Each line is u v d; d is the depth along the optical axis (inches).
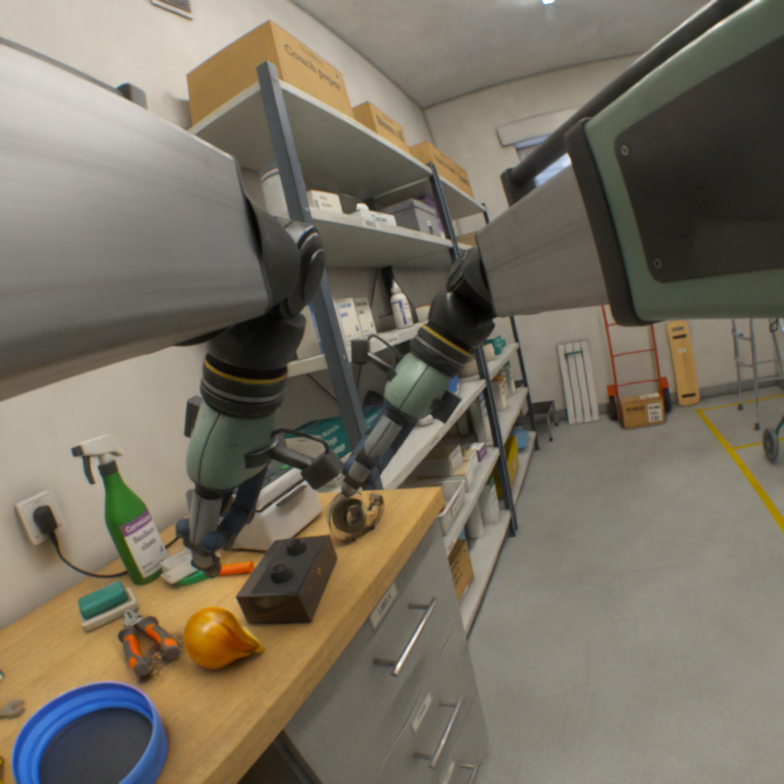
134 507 24.66
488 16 81.87
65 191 2.45
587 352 136.18
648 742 30.32
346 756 16.81
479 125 131.23
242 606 18.34
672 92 3.48
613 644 47.20
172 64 38.85
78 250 2.61
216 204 5.09
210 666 14.55
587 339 137.11
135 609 20.94
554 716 39.29
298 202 33.57
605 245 6.00
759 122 2.53
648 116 4.02
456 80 118.00
